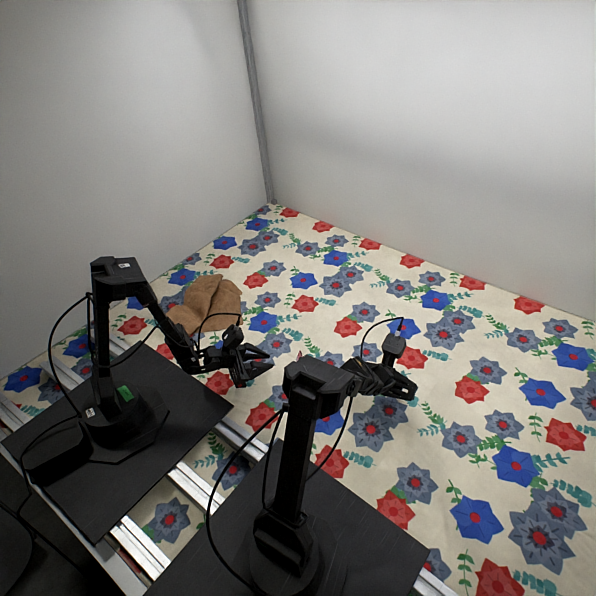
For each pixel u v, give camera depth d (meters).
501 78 1.124
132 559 0.972
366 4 1.225
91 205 1.328
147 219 1.488
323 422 1.157
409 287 1.488
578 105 1.063
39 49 1.105
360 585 0.866
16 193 1.175
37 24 1.087
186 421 1.134
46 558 1.816
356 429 1.137
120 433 1.075
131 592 0.935
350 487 1.037
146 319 1.467
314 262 1.614
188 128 1.478
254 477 1.020
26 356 1.364
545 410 1.145
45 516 1.926
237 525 0.953
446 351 1.291
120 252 1.459
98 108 1.245
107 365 0.996
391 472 1.055
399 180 1.458
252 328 1.406
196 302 1.455
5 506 1.598
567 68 1.039
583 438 1.091
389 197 1.521
